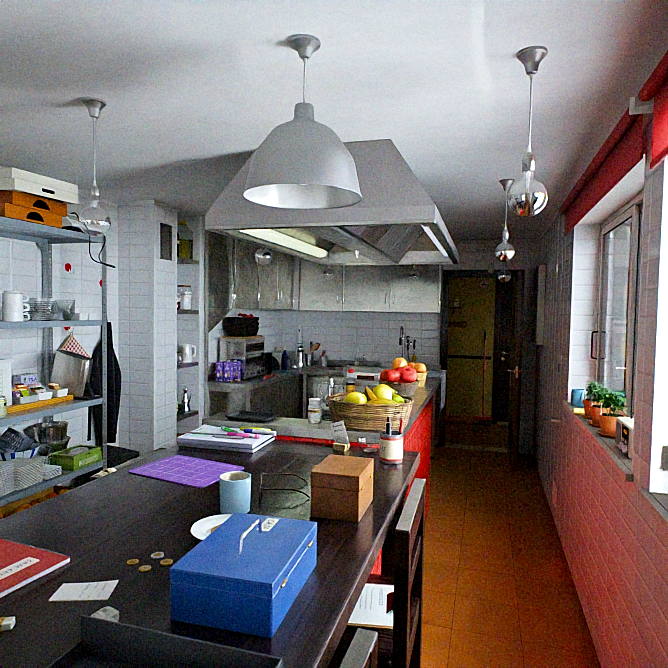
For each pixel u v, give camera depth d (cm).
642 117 187.9
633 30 156.8
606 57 173.5
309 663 76.2
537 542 370.1
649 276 184.9
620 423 229.2
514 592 303.2
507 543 367.6
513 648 252.4
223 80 195.8
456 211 441.3
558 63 178.2
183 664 72.3
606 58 174.2
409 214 243.9
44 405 310.1
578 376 355.1
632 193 259.0
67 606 89.7
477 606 288.1
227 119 236.0
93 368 396.9
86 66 186.2
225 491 129.6
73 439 385.6
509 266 599.9
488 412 767.2
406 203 244.6
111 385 409.5
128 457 383.6
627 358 271.3
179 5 147.8
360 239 318.5
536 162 294.9
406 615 126.5
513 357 552.3
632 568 195.0
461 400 777.7
